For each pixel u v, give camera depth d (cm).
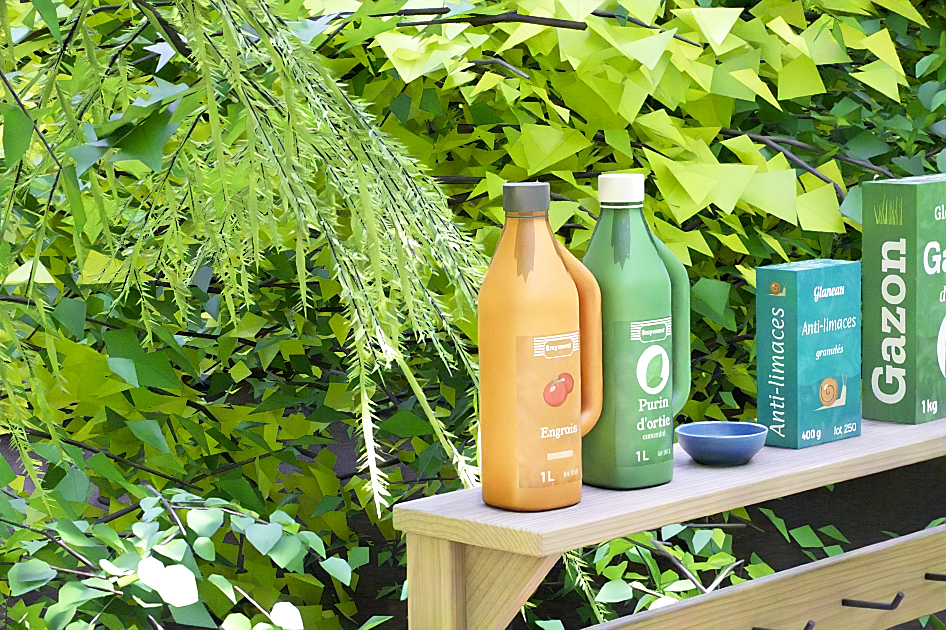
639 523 199.7
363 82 615.4
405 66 562.1
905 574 254.4
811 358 225.2
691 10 539.5
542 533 191.4
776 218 1072.7
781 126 732.4
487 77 553.1
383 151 276.4
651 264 206.3
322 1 541.6
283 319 745.3
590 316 204.1
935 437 230.6
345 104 281.6
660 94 665.1
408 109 595.6
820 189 613.4
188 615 574.4
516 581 197.2
